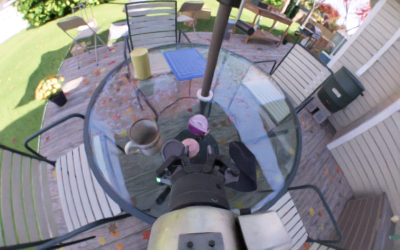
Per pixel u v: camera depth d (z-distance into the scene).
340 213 1.204
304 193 1.231
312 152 1.556
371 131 1.070
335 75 1.423
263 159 1.309
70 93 1.050
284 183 0.452
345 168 1.506
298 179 1.298
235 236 0.078
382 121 0.917
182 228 0.075
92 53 1.462
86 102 1.074
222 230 0.078
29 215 0.176
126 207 0.285
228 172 0.204
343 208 1.251
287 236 0.072
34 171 0.293
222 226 0.082
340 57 1.503
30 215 0.181
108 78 0.477
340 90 1.378
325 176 1.423
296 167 0.492
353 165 1.381
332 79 1.473
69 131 0.877
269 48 3.023
